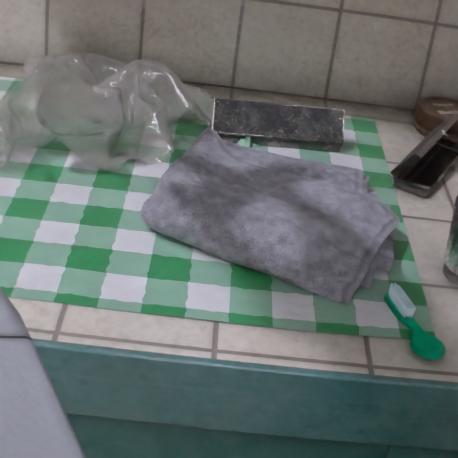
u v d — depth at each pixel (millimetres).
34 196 736
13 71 970
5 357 201
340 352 606
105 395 595
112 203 742
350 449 640
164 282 651
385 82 990
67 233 693
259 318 627
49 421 196
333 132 870
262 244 675
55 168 782
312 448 640
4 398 191
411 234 759
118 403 598
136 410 601
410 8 942
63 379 588
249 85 996
